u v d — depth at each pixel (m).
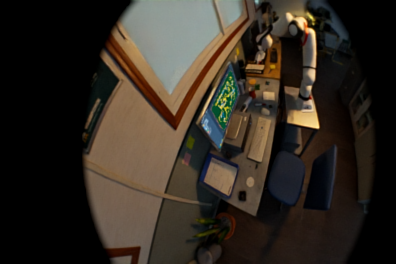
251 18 1.400
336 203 0.888
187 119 0.726
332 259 0.630
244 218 1.352
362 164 0.711
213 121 0.656
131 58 0.265
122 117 0.297
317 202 0.507
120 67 0.230
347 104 1.193
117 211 0.286
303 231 0.985
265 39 0.719
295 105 0.898
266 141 0.893
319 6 1.259
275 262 0.963
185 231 0.872
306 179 1.224
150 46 0.360
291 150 1.261
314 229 0.924
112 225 0.249
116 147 0.286
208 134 0.633
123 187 0.329
